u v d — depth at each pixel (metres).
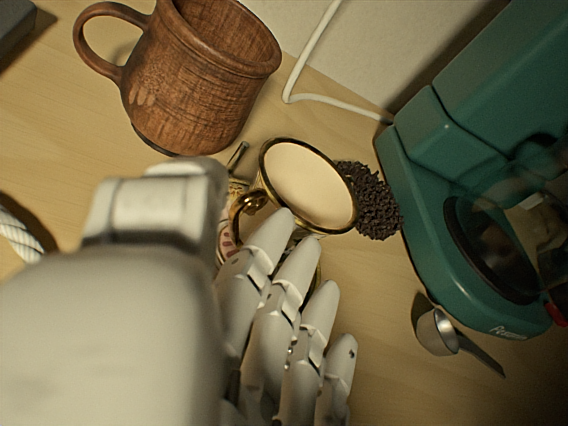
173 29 0.220
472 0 0.514
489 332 0.368
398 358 0.303
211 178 0.054
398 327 0.324
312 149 0.243
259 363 0.116
